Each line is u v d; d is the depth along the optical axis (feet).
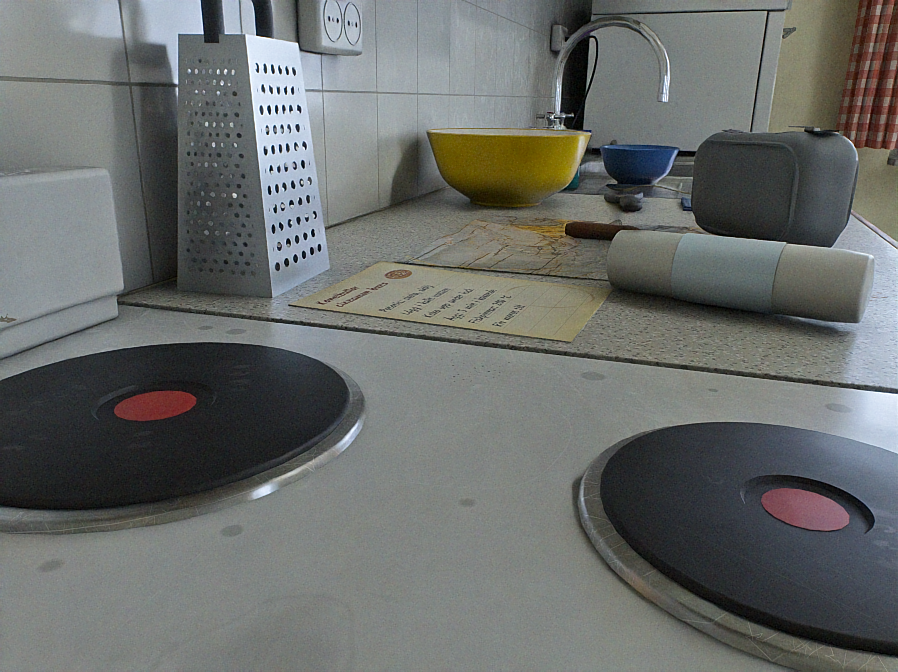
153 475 0.920
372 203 3.200
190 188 1.811
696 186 2.730
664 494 0.895
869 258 1.597
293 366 1.296
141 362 1.303
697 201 2.718
